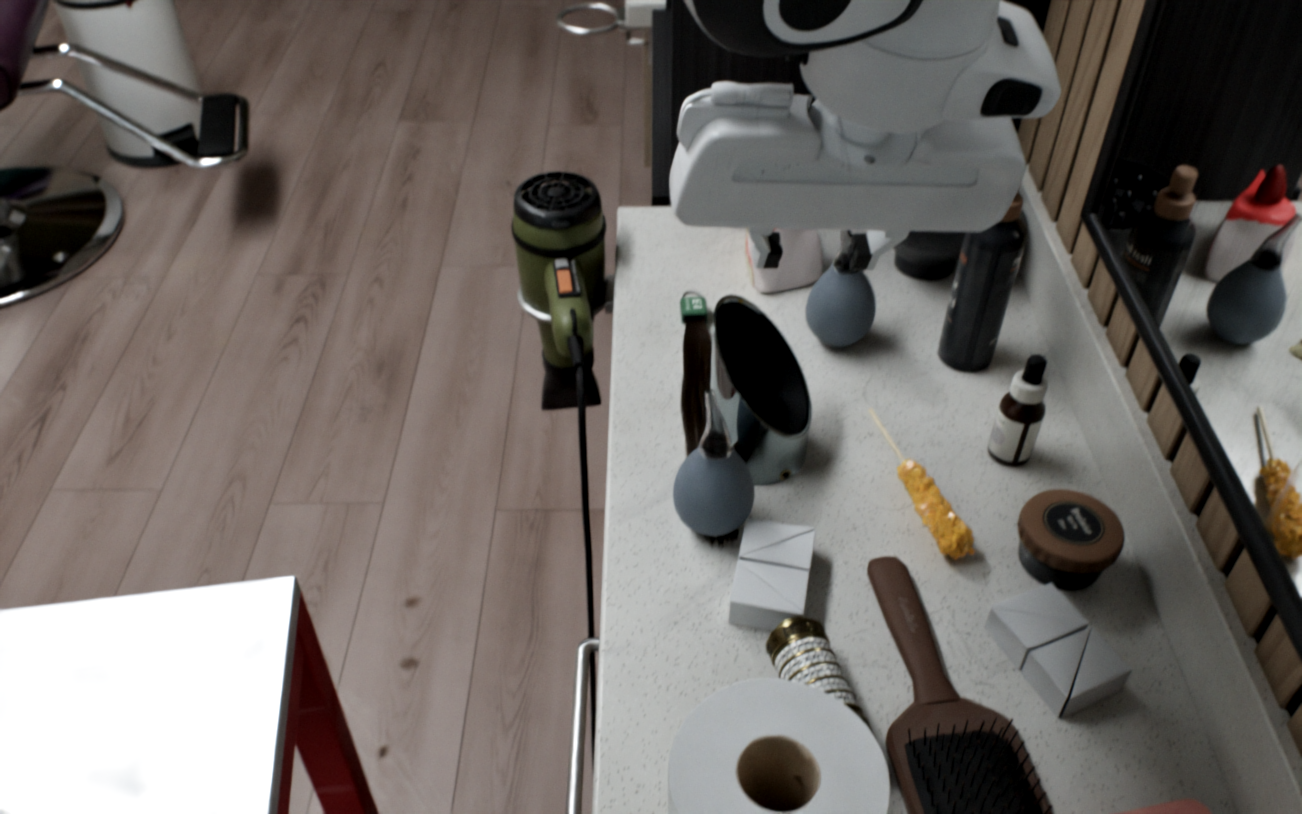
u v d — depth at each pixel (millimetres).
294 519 1909
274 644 723
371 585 1803
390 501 1937
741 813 556
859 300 932
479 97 3023
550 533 1879
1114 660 710
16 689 700
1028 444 853
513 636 1726
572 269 1026
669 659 741
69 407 2122
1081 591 781
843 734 588
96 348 2250
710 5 466
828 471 868
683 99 1072
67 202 2578
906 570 779
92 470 2000
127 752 668
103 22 2531
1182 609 730
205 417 2099
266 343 2259
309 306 2348
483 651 1707
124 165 2770
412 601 1774
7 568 1837
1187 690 722
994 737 683
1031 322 1002
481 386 2158
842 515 834
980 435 896
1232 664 666
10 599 1790
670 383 947
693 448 880
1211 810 662
